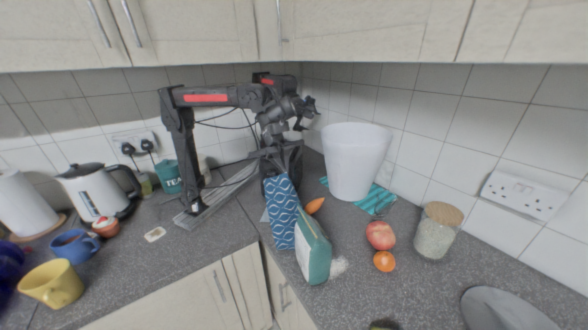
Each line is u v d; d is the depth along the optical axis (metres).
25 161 0.758
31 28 0.471
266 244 0.696
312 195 0.924
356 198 0.862
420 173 0.792
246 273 0.836
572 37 0.254
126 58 0.572
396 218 0.783
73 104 0.766
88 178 0.714
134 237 0.732
